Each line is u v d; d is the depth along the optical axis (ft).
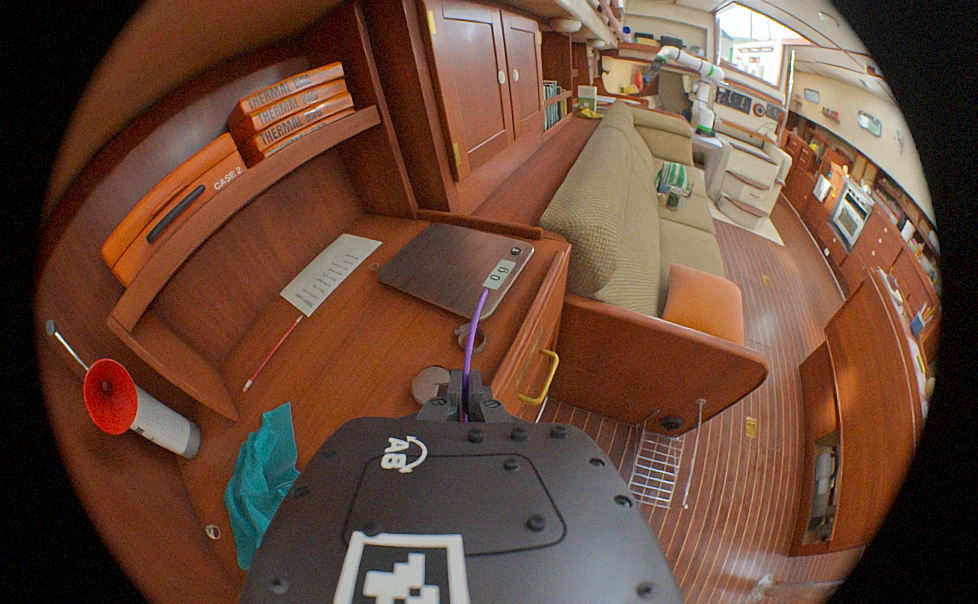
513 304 1.190
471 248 1.405
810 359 2.311
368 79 1.067
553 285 1.240
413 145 1.468
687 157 4.880
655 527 2.002
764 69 3.564
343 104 1.075
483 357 1.032
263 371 1.095
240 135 0.775
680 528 1.883
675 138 4.773
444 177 1.590
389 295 1.336
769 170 4.370
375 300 1.327
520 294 1.224
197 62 0.382
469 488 0.180
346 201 1.827
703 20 3.232
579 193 1.723
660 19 4.219
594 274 1.689
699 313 1.994
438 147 1.441
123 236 0.321
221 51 0.465
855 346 1.161
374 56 1.043
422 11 0.830
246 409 0.943
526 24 1.647
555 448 0.250
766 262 4.344
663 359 1.807
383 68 1.097
